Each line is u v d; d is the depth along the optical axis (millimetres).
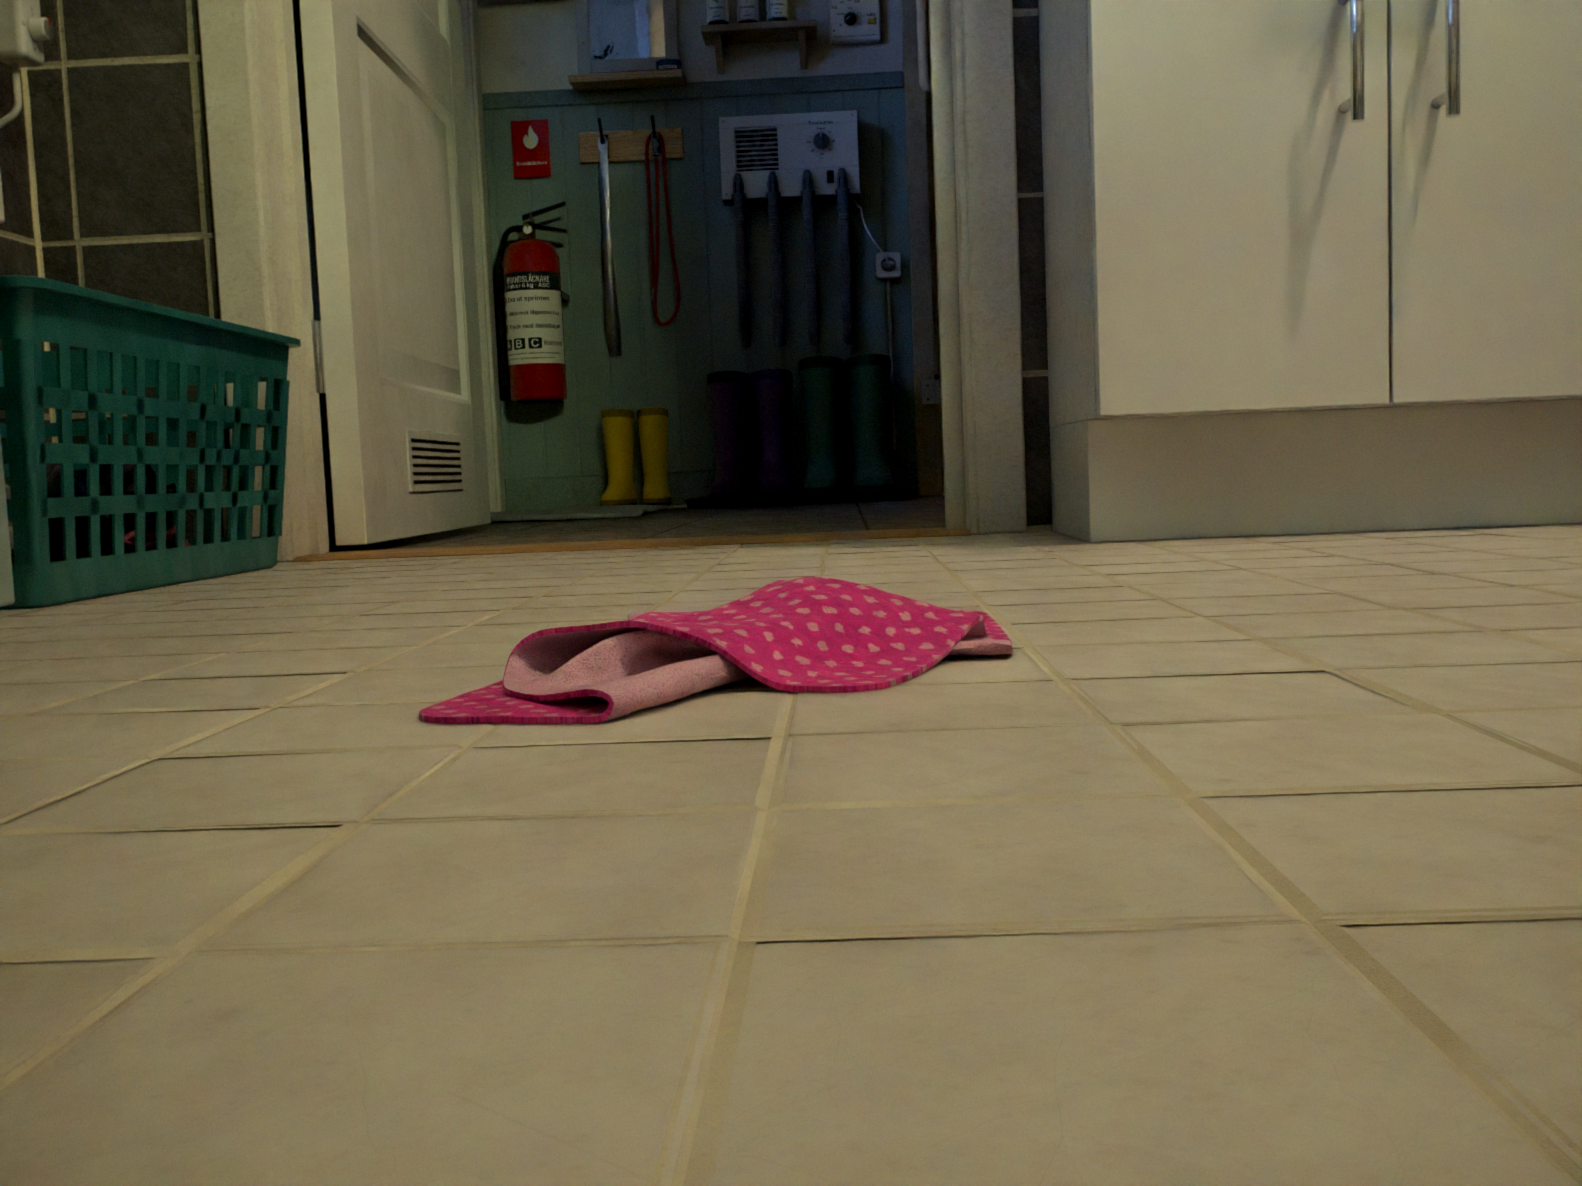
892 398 4010
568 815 365
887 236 3982
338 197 1854
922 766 404
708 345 4026
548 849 330
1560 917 256
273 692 612
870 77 3941
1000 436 1709
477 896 295
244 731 513
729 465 3871
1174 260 1372
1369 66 1350
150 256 1741
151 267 1742
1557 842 302
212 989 246
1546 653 570
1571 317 1362
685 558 1482
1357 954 240
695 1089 199
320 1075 208
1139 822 332
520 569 1409
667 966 248
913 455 4030
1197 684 530
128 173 1734
